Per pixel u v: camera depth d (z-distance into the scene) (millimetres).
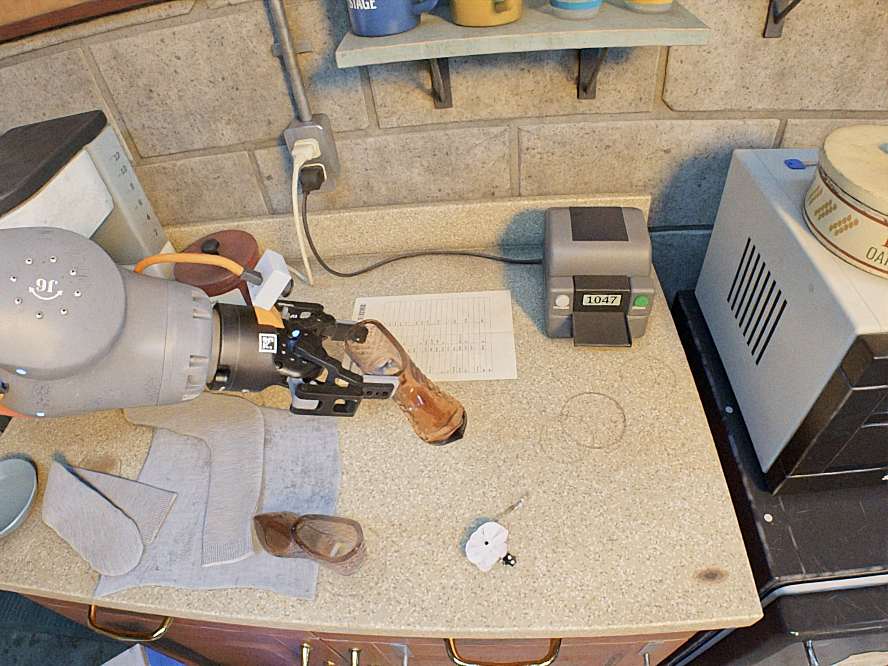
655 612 465
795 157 612
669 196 812
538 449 609
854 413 447
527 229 851
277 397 708
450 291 816
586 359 694
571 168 791
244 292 796
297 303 530
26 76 707
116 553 554
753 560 568
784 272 535
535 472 589
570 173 797
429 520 564
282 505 593
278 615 505
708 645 714
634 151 762
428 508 574
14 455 680
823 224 483
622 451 593
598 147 762
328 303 829
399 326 775
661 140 745
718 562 488
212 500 597
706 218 835
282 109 747
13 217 540
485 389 679
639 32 505
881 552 513
